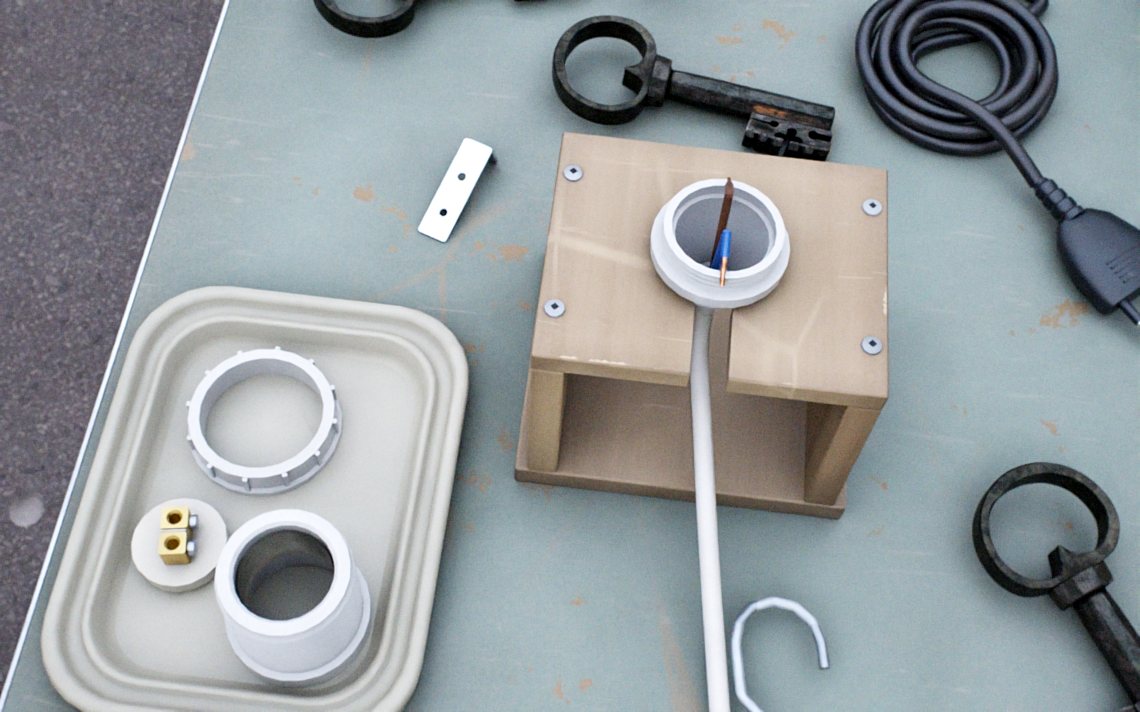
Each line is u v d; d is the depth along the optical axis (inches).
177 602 17.08
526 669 16.92
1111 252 19.71
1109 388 19.24
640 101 20.82
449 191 20.16
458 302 19.52
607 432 18.15
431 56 21.78
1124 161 21.28
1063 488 18.11
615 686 16.86
